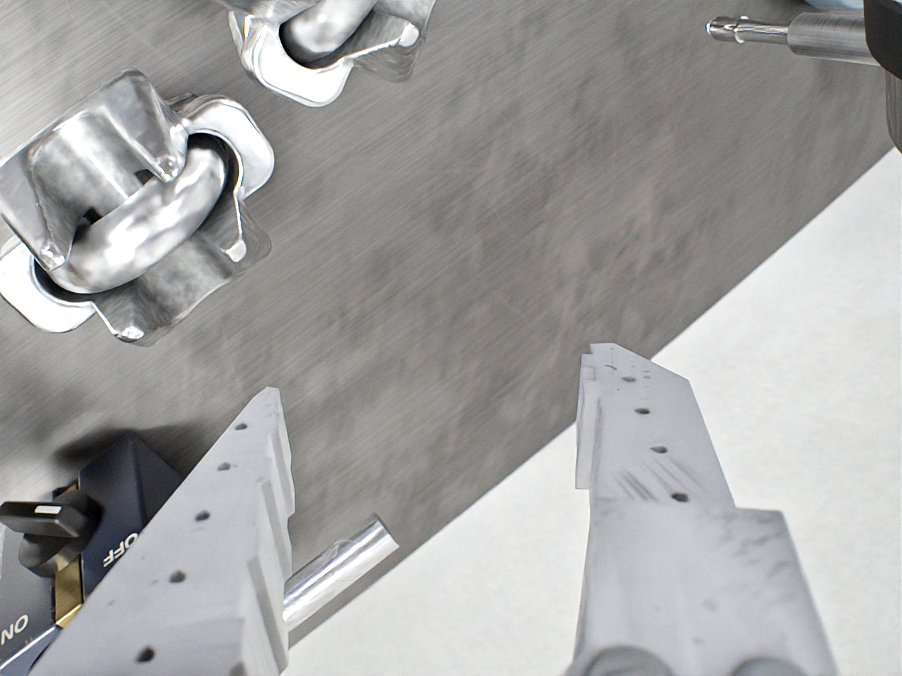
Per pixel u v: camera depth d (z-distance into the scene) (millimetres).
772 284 297
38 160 103
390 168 194
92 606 62
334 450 228
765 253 302
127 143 102
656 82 228
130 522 157
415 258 211
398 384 230
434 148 198
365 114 184
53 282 122
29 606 149
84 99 108
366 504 246
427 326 225
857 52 99
